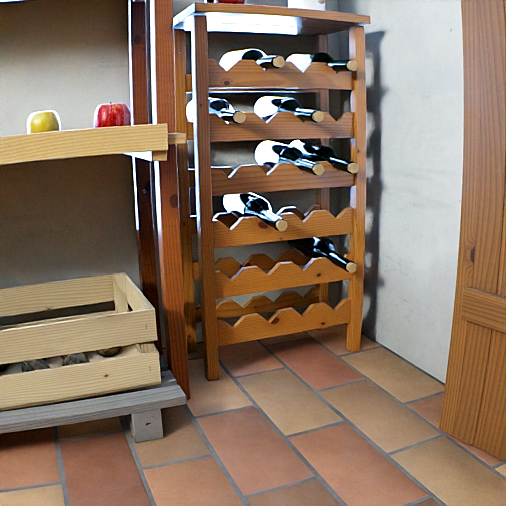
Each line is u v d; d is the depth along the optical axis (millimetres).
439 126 1193
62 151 936
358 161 1353
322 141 1508
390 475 945
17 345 993
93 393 1082
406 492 891
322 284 1617
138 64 1293
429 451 1008
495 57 818
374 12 1343
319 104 1483
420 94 1235
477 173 900
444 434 1065
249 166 1262
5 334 978
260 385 1320
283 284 1368
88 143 950
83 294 1320
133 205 1422
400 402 1210
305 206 1611
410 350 1403
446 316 1254
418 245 1327
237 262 1500
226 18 1192
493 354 927
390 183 1404
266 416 1178
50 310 1400
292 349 1520
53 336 1019
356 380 1328
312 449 1045
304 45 1490
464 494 867
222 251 1547
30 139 909
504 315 880
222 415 1184
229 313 1527
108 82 1320
